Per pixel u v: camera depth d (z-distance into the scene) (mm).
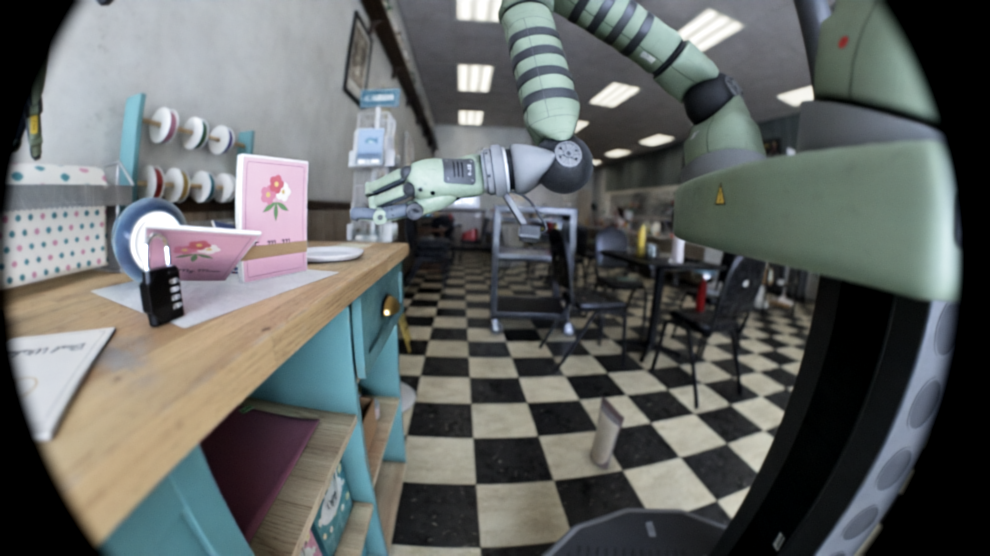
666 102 4927
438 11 2923
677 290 4619
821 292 342
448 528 867
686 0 2117
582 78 4564
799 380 364
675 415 1483
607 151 9956
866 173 92
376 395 1016
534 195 14369
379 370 1003
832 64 110
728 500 828
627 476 1088
